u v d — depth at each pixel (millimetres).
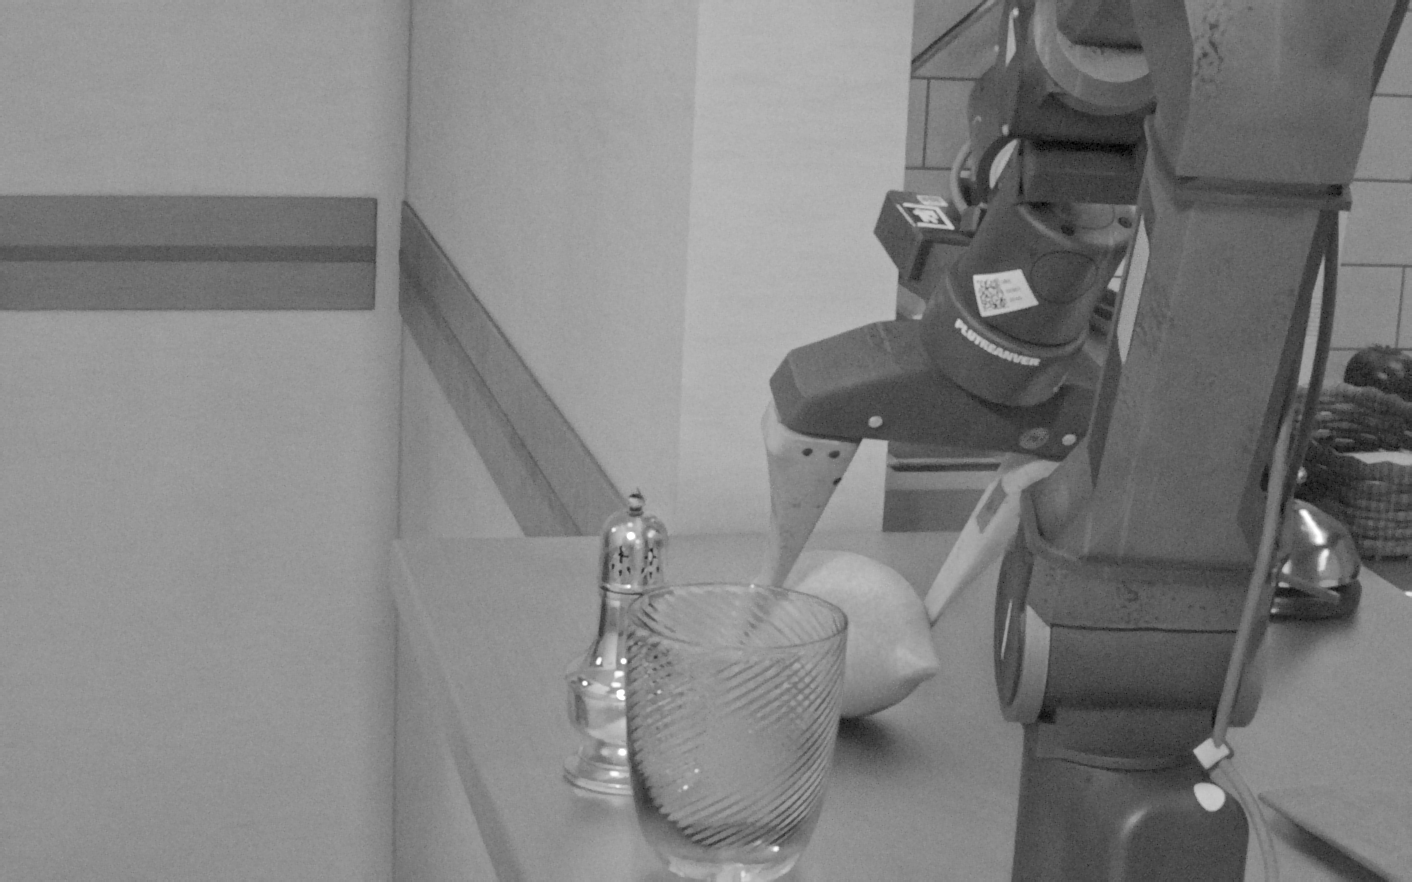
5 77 2710
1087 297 1044
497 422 2122
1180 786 858
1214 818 856
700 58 1441
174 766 2925
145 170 2765
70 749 2895
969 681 1265
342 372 2862
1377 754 1186
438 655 1268
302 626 2920
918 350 1080
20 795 2895
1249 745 1192
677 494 1497
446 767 2515
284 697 2934
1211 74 713
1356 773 1161
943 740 1182
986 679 1269
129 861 2940
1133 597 849
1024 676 862
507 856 1045
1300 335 780
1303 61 713
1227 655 865
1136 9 728
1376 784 1121
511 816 1069
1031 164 1010
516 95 2066
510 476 2064
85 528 2841
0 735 2874
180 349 2818
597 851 1038
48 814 2907
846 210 1479
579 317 1797
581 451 1763
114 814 2923
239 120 2774
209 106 2764
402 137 2816
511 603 1353
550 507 1874
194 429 2842
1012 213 1030
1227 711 861
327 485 2888
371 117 2804
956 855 1050
